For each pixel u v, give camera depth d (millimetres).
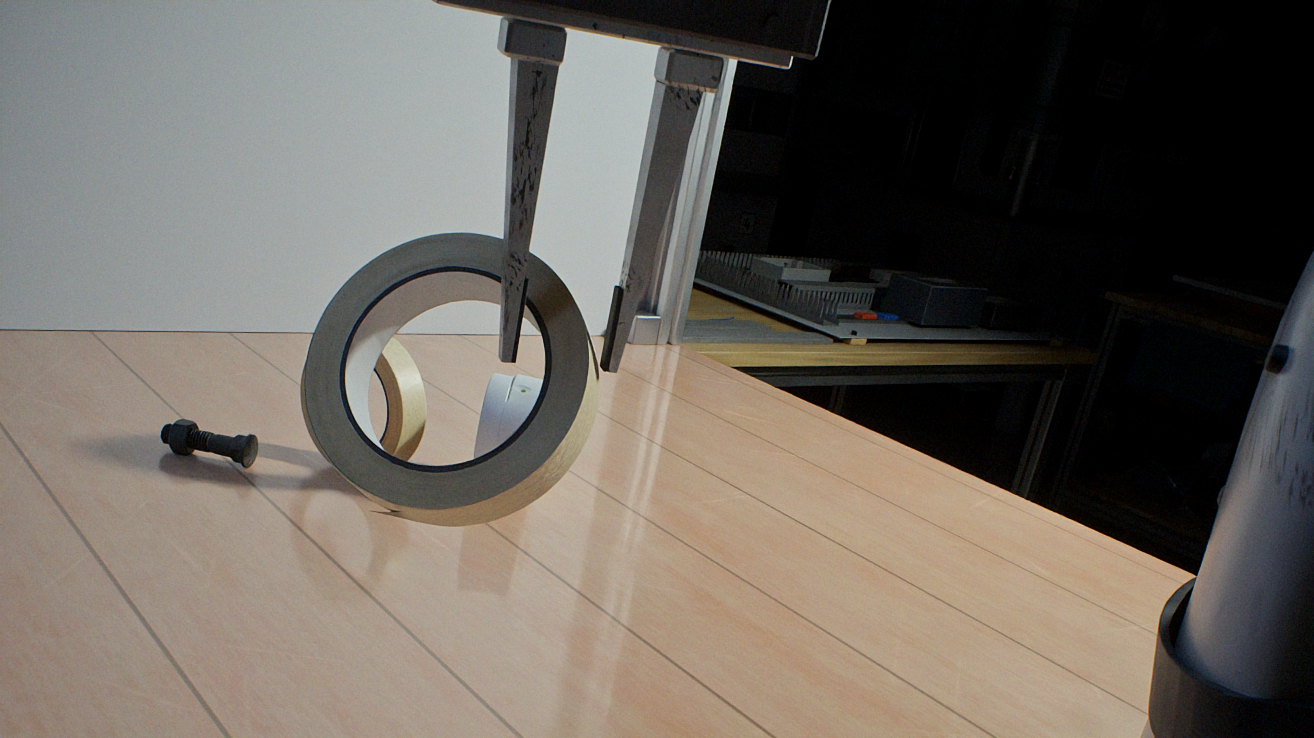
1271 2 12787
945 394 5430
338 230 1299
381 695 659
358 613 742
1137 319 3452
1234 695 207
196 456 935
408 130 1300
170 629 685
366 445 457
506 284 444
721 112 1481
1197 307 3489
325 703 642
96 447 916
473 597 790
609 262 1524
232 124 1192
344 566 800
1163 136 5296
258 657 673
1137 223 5531
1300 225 7849
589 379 453
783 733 696
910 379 2184
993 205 5086
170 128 1160
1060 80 4754
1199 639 221
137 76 1126
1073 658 868
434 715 649
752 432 1268
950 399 5587
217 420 1018
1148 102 5136
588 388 453
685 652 770
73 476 859
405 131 1299
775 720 709
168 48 1131
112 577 730
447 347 1374
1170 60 5109
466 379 1266
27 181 1108
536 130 421
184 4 1124
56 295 1161
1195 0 5137
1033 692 804
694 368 1488
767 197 4209
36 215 1123
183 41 1137
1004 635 885
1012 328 2469
